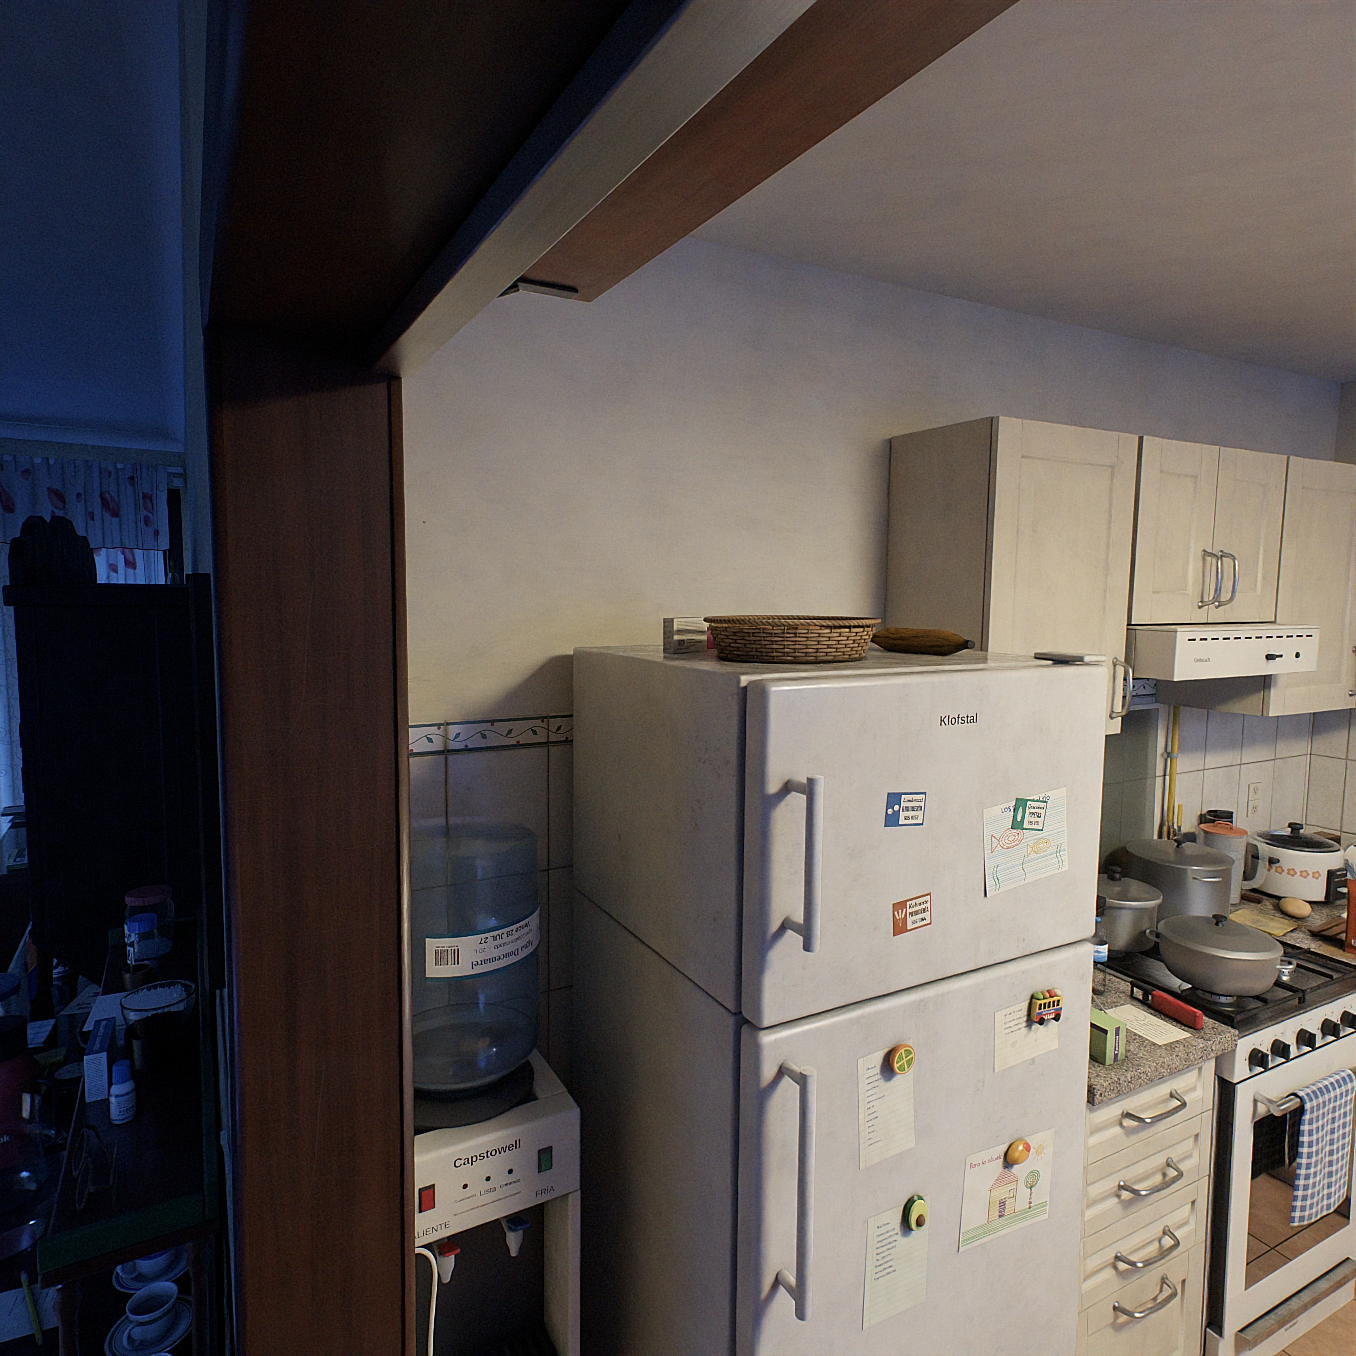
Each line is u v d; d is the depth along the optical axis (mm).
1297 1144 2025
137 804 1817
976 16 503
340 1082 821
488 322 1623
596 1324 1721
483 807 1694
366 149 432
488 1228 1490
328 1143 820
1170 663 2020
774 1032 1204
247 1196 788
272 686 763
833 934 1232
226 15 334
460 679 1655
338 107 395
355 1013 822
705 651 1628
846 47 532
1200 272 1995
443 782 1653
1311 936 2444
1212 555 2184
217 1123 2226
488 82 374
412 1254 867
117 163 1538
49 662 1725
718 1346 1308
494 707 1692
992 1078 1420
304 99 389
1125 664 2052
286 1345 819
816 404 1996
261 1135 792
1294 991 2094
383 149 432
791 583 2006
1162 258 1912
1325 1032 2089
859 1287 1314
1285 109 1330
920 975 1322
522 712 1720
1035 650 1944
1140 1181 1864
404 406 1564
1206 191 1596
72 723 1752
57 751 1744
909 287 2097
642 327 1773
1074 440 1944
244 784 759
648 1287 1511
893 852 1274
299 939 792
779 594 1992
